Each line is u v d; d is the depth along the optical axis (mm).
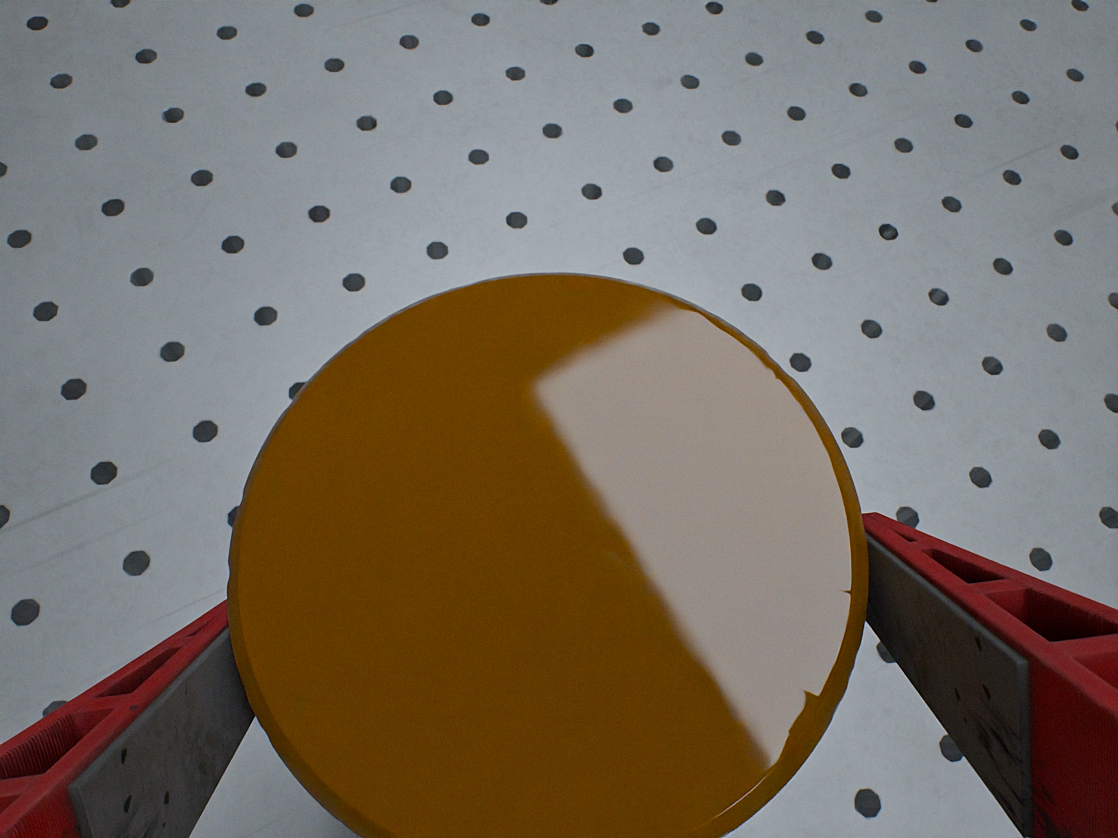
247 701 114
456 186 258
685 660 104
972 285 260
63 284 234
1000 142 284
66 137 253
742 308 250
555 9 291
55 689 194
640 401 120
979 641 84
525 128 269
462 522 112
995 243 267
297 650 106
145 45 269
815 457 116
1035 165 282
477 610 107
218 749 104
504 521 112
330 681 104
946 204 277
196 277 238
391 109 268
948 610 91
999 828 200
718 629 106
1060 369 251
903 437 238
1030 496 234
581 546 111
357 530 112
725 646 105
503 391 121
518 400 120
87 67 264
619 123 273
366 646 106
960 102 290
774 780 99
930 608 95
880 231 270
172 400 223
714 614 107
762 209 265
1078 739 70
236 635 108
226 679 109
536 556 110
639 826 97
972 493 233
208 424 224
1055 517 232
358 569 110
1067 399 247
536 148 266
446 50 279
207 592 205
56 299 232
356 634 106
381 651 105
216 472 217
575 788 98
